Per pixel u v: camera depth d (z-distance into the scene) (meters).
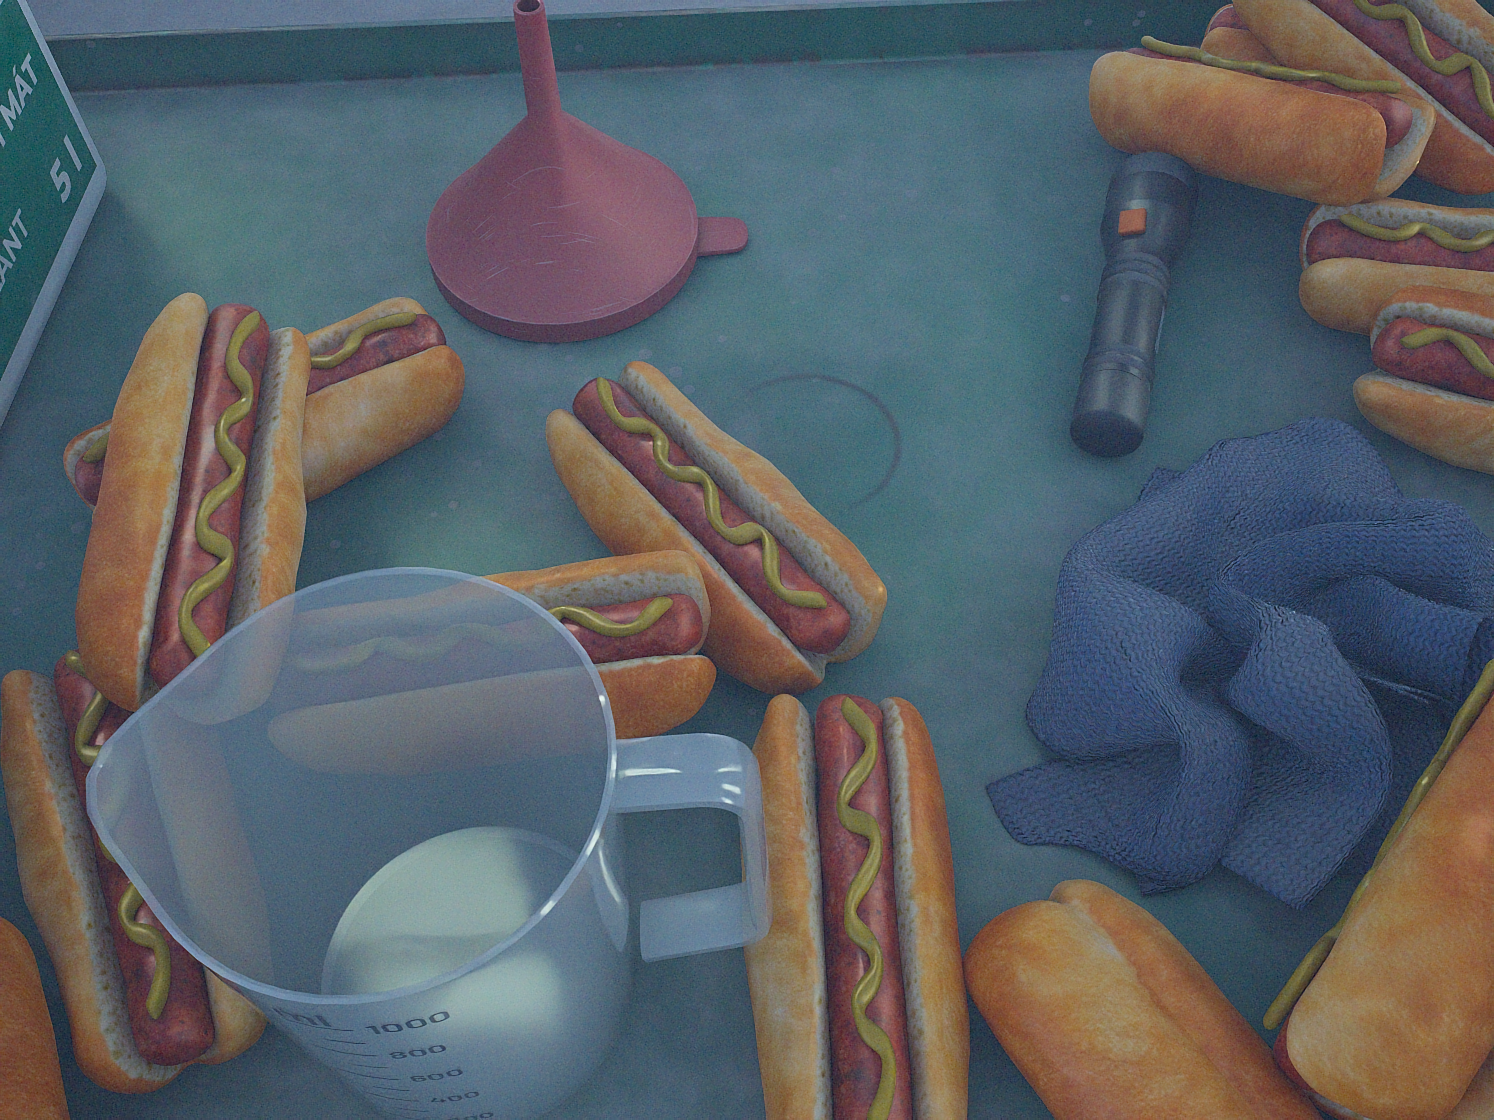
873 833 0.425
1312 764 0.469
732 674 0.491
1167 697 0.445
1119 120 0.633
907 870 0.424
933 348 0.601
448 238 0.611
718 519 0.492
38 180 0.590
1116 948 0.406
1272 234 0.637
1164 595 0.472
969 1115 0.424
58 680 0.466
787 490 0.508
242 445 0.476
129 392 0.472
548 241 0.587
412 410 0.547
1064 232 0.640
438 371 0.546
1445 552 0.492
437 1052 0.338
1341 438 0.545
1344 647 0.501
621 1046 0.437
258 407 0.494
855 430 0.575
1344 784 0.458
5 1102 0.374
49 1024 0.400
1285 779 0.476
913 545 0.543
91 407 0.588
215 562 0.450
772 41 0.701
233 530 0.461
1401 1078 0.360
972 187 0.658
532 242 0.588
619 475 0.512
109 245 0.644
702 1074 0.432
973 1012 0.441
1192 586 0.516
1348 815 0.450
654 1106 0.426
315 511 0.556
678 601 0.457
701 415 0.528
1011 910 0.420
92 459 0.510
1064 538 0.543
